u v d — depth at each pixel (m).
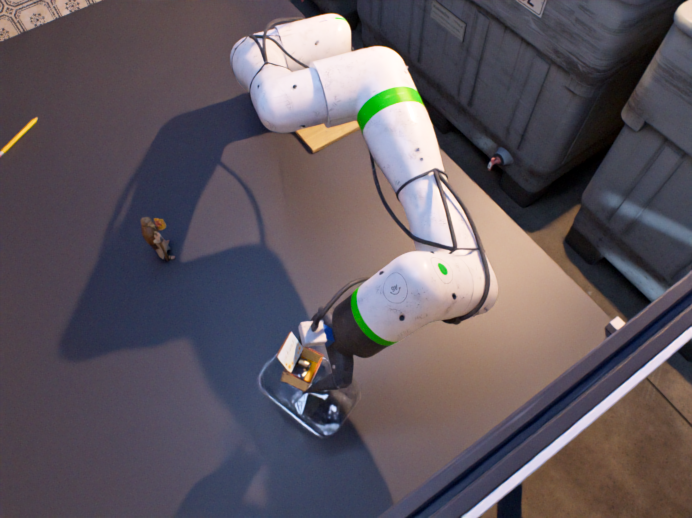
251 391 1.086
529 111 1.879
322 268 1.226
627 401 1.878
